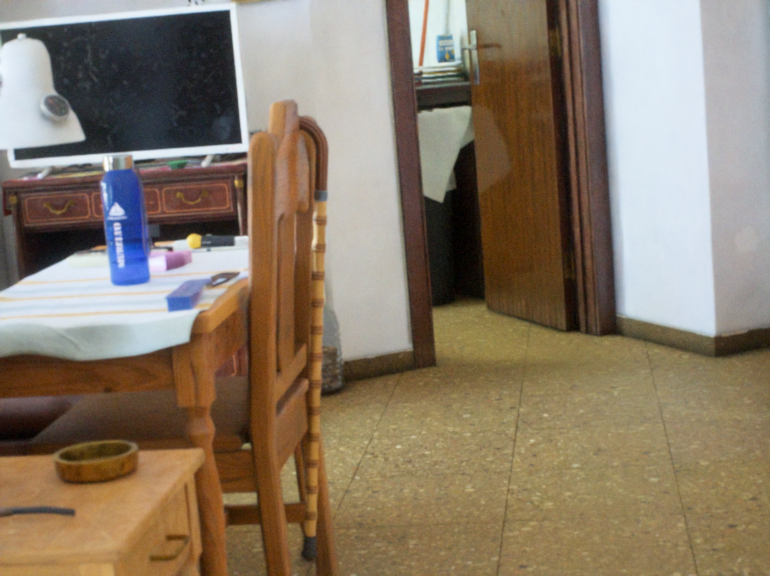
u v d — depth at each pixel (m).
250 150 2.593
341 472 4.046
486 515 3.595
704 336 5.044
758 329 5.071
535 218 5.692
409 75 5.063
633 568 3.173
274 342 2.650
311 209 3.034
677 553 3.239
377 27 5.010
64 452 2.092
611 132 5.383
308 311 3.068
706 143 4.915
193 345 2.440
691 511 3.502
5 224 5.134
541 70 5.501
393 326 5.155
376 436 4.379
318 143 2.917
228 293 2.597
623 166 5.347
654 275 5.271
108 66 4.581
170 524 2.041
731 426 4.181
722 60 4.905
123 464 2.041
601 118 5.393
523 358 5.235
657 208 5.200
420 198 5.130
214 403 2.918
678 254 5.129
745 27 4.929
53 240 4.900
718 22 4.882
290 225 2.860
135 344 2.409
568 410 4.495
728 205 4.977
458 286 6.600
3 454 3.335
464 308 6.246
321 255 2.952
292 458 4.219
